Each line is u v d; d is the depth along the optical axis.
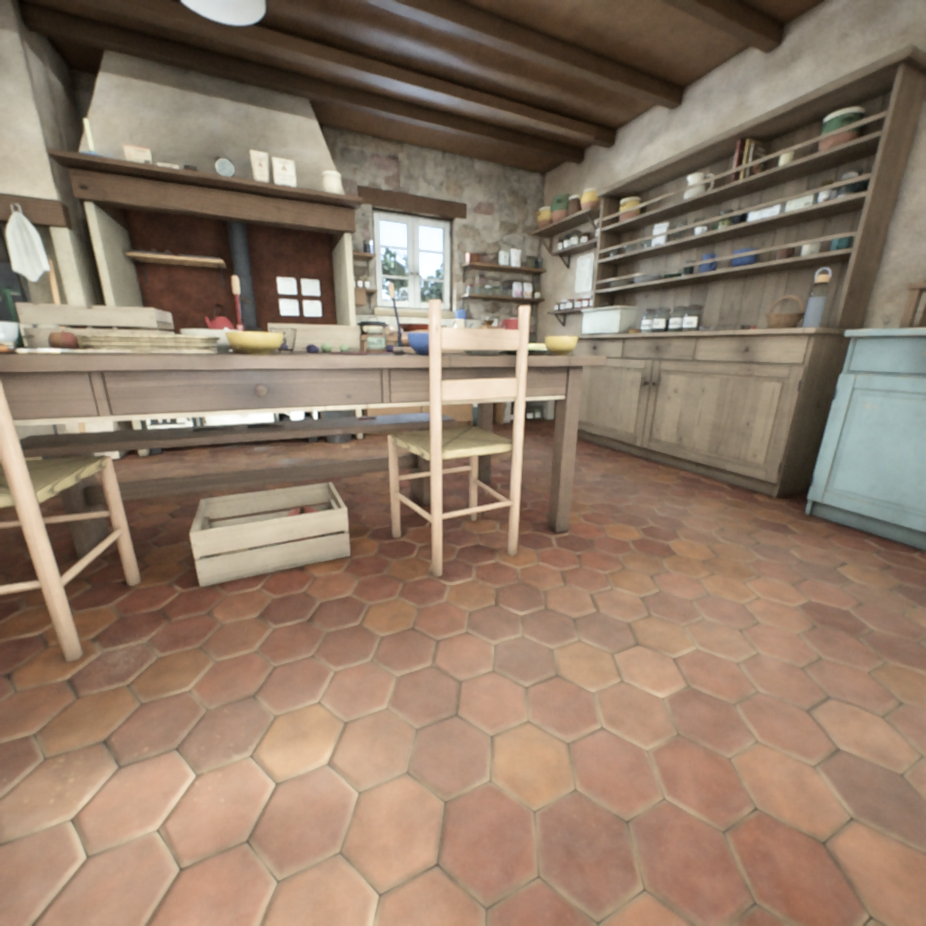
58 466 1.151
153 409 1.086
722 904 0.601
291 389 1.213
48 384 0.986
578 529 1.843
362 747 0.830
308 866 0.644
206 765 0.792
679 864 0.647
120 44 2.445
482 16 2.278
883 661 1.083
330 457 2.986
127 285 2.948
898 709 0.934
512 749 0.830
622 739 0.854
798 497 2.280
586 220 3.861
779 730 0.878
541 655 1.084
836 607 1.303
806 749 0.836
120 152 2.527
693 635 1.167
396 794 0.744
